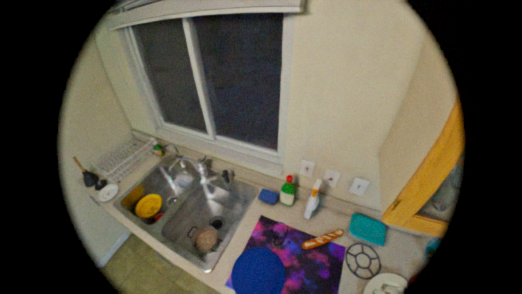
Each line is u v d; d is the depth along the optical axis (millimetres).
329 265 786
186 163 1341
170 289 1399
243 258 814
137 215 1204
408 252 789
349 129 710
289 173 1019
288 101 803
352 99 636
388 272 732
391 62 511
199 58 921
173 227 1036
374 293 660
